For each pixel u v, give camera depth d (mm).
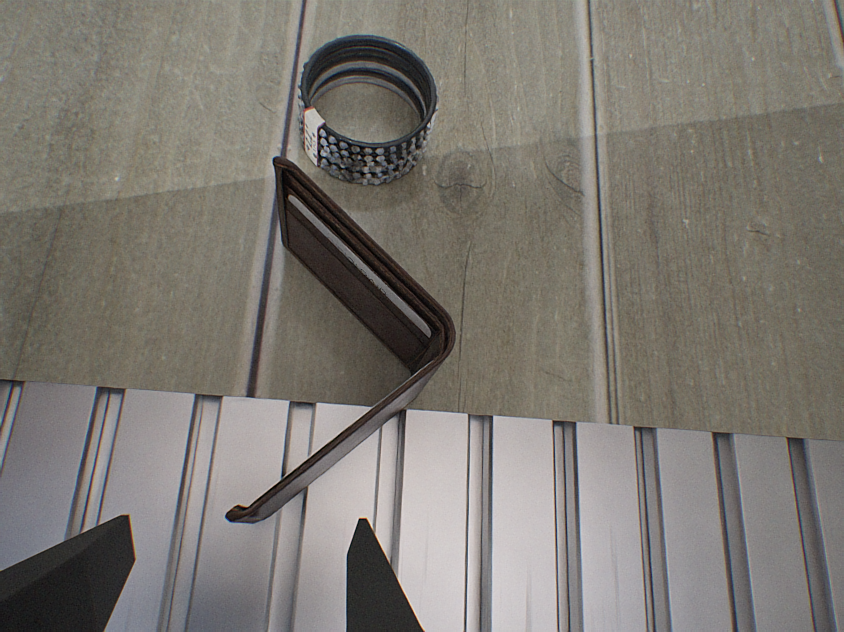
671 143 329
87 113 282
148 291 260
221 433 248
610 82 336
